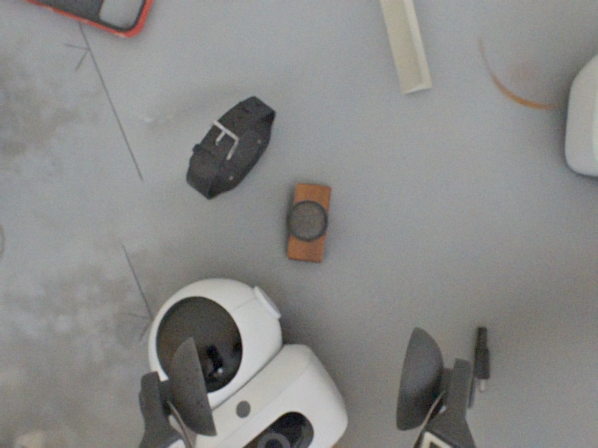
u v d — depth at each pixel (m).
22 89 0.365
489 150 0.348
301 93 0.356
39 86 0.365
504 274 0.345
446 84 0.351
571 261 0.343
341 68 0.355
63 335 0.358
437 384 0.172
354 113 0.353
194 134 0.358
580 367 0.340
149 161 0.359
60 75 0.364
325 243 0.351
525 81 0.348
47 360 0.357
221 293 0.286
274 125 0.356
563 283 0.343
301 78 0.356
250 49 0.358
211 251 0.355
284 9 0.358
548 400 0.340
